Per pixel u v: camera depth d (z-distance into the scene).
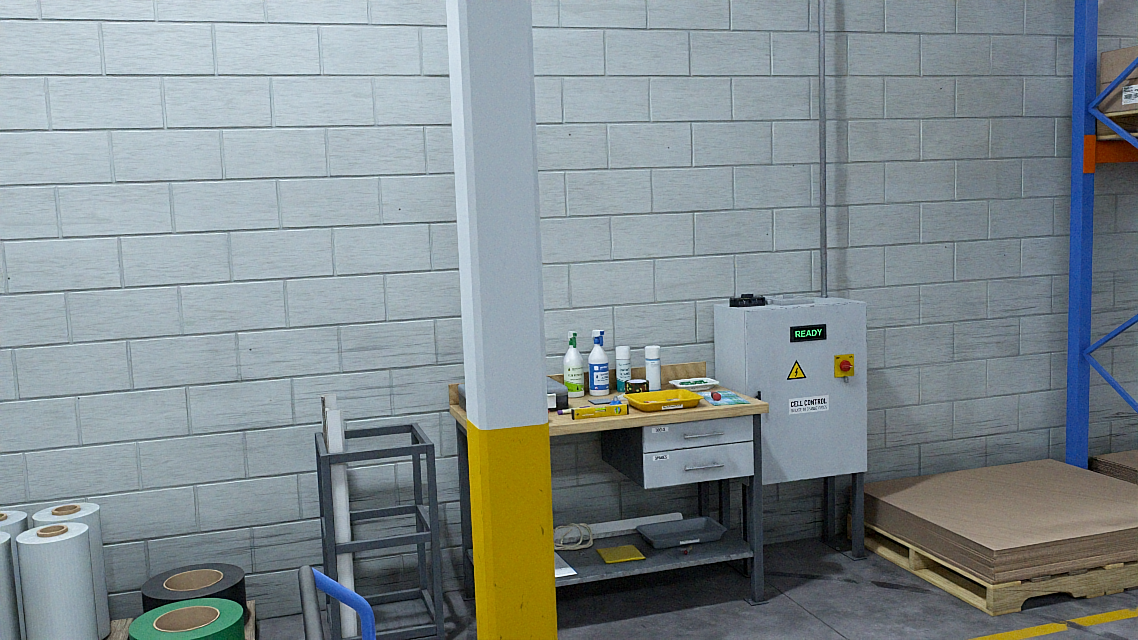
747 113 4.567
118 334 3.877
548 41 4.261
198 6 3.845
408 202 4.155
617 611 4.096
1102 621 3.823
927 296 4.952
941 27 4.823
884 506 4.570
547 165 4.315
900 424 4.979
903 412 4.978
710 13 4.467
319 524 4.177
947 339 5.012
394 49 4.078
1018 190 5.050
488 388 2.030
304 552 4.170
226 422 4.027
